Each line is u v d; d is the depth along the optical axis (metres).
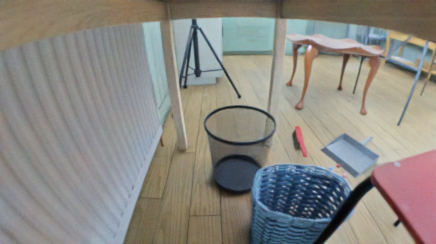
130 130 0.537
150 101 0.723
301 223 0.333
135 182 0.537
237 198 0.682
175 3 0.611
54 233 0.200
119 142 0.470
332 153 0.869
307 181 0.488
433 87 1.929
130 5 0.336
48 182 0.218
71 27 0.177
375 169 0.210
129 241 0.513
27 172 0.177
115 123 0.446
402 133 0.979
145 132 0.661
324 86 1.759
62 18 0.159
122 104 0.491
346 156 0.842
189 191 0.715
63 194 0.244
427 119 1.118
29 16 0.113
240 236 0.543
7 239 0.118
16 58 0.162
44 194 0.201
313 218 0.523
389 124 1.088
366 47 1.235
